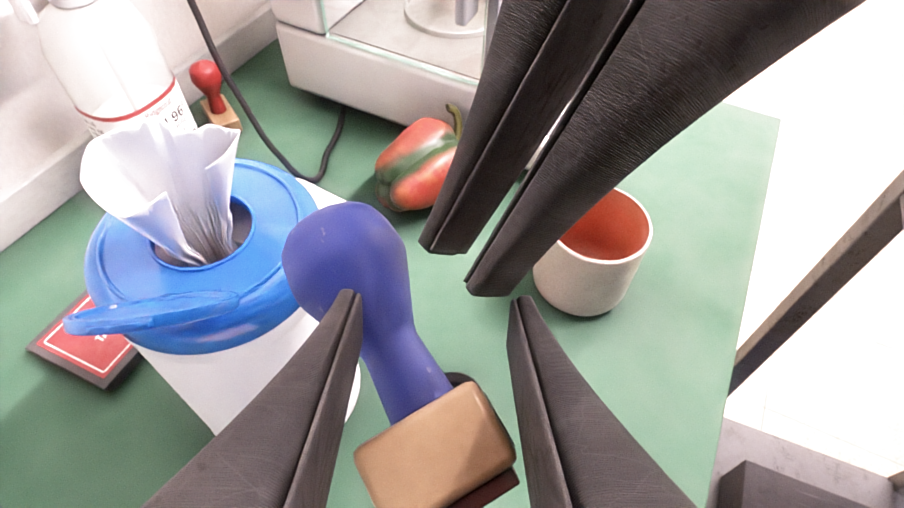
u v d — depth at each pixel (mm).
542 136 112
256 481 62
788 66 2061
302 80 579
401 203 466
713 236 510
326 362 87
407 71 506
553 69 100
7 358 413
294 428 72
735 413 1224
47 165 481
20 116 475
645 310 458
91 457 372
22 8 356
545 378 86
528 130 107
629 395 412
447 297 459
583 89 91
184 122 478
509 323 112
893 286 1453
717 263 491
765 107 1904
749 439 1036
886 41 2192
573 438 72
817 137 1815
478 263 104
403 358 116
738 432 1044
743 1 76
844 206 1626
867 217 628
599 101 88
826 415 1228
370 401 402
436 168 465
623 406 406
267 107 601
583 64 106
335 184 534
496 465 91
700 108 91
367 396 404
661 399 411
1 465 366
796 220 1585
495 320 447
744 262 493
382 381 116
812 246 1528
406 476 91
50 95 491
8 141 473
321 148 565
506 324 446
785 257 1500
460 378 370
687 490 372
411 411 111
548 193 94
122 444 377
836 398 1254
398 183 461
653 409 406
